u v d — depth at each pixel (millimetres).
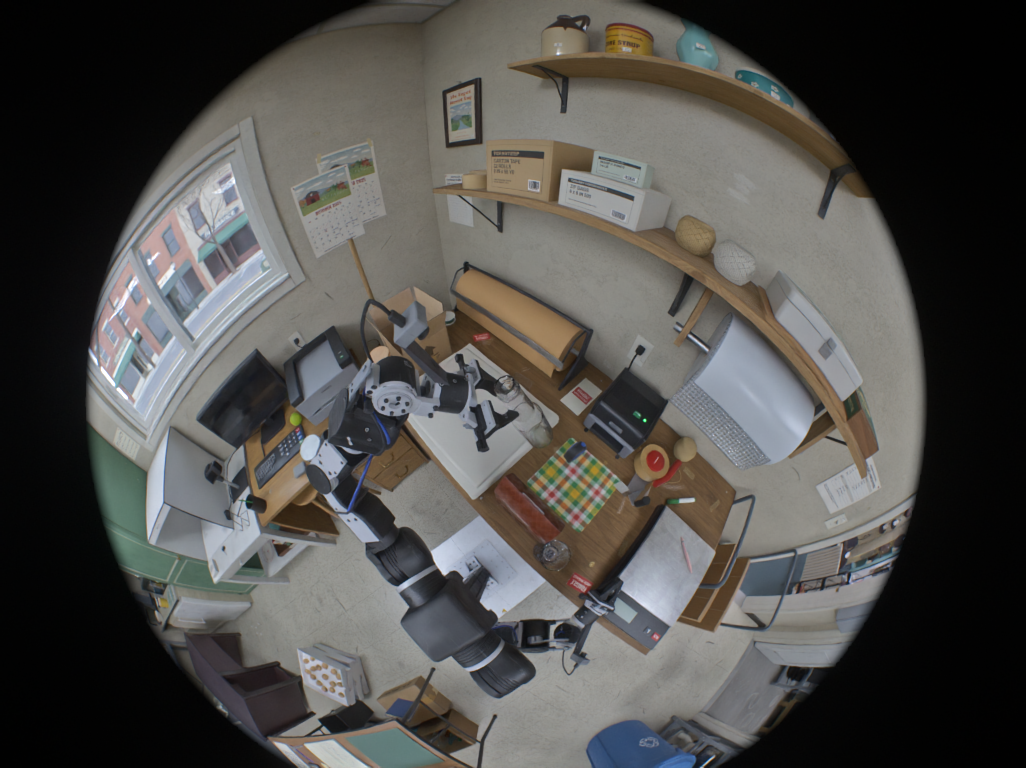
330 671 561
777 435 280
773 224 200
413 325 207
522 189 452
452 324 1132
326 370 948
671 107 164
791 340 204
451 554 959
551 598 1185
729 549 733
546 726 569
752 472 582
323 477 291
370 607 1075
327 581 1121
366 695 615
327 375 932
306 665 535
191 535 389
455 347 1046
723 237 337
